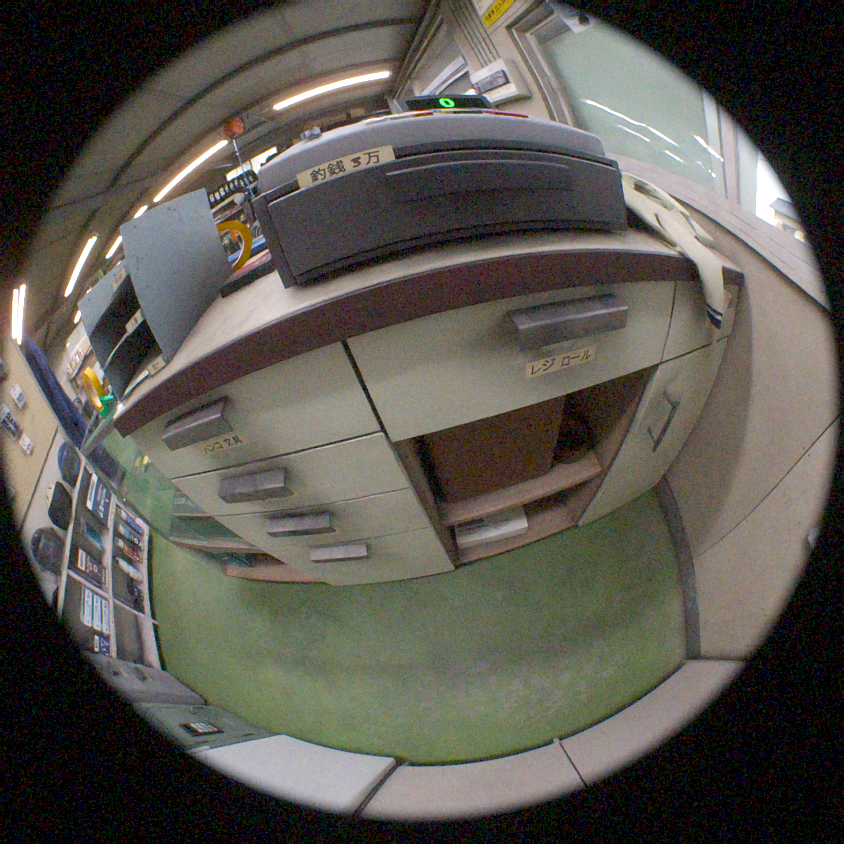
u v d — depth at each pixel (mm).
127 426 224
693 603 319
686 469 597
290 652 656
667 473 719
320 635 723
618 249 187
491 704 430
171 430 240
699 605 275
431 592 810
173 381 207
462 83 1905
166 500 1258
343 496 394
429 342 250
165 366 226
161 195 1394
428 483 557
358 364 254
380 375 266
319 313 200
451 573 845
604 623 542
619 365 303
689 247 169
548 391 312
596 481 596
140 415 220
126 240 110
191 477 331
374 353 249
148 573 834
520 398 312
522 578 774
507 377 289
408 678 577
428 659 629
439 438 447
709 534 393
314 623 760
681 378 351
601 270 200
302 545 518
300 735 261
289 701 441
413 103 250
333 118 2634
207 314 288
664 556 604
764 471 167
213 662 502
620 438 466
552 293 230
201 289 293
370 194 170
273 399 264
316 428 298
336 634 727
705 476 481
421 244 213
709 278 171
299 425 292
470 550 808
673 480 677
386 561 623
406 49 723
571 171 157
